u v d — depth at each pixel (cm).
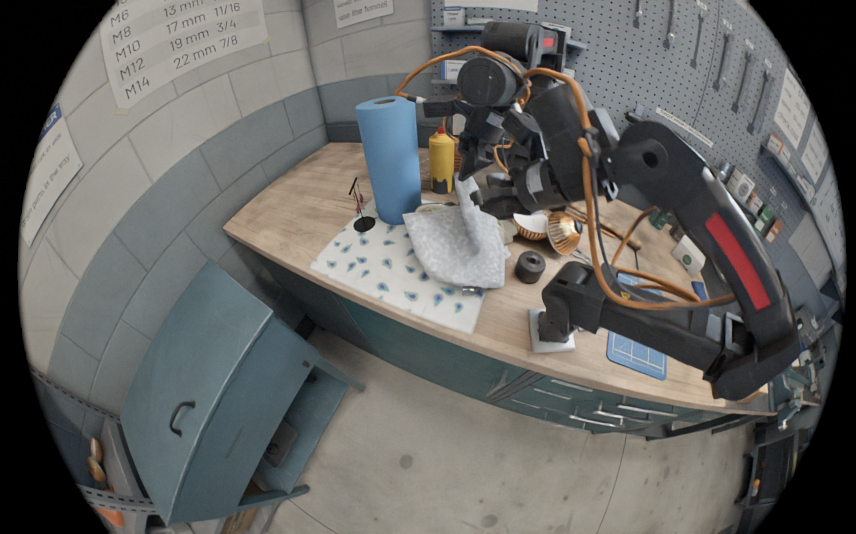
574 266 28.5
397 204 50.3
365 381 115.2
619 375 30.6
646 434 66.1
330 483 78.6
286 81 62.0
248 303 45.7
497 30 18.2
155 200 34.6
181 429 23.7
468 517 68.8
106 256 20.1
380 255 49.5
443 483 81.4
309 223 58.1
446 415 103.6
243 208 67.9
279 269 74.3
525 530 59.9
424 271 46.5
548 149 65.4
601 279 20.4
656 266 45.2
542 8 30.3
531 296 42.1
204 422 26.7
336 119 88.6
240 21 28.5
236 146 57.2
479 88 20.9
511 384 60.6
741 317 9.7
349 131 89.8
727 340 9.5
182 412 26.3
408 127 38.3
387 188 46.9
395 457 90.2
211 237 60.0
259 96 55.4
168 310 46.1
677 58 19.3
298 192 69.5
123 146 16.9
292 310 113.3
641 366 30.4
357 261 48.7
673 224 50.9
